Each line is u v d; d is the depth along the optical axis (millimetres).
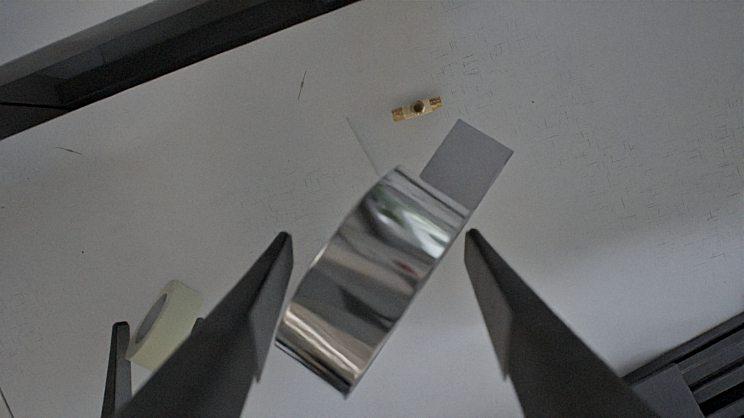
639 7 473
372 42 495
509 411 539
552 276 516
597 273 512
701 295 508
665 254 504
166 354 294
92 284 552
